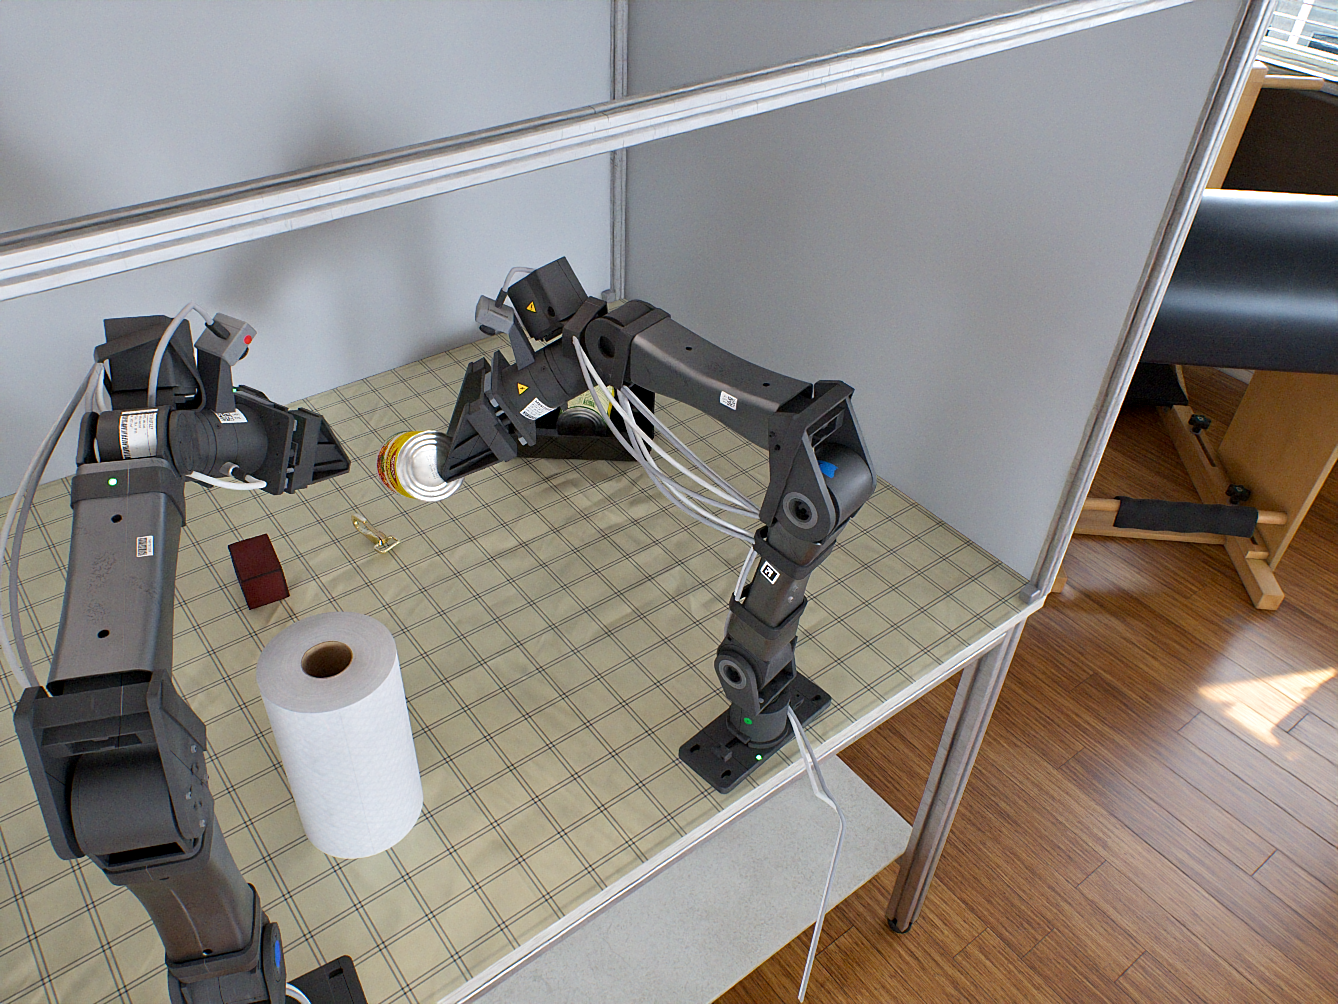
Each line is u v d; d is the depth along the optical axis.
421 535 1.451
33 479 0.799
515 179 1.716
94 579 0.689
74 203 1.337
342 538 1.440
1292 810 2.187
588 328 1.027
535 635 1.316
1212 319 2.275
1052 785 2.209
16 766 1.144
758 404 0.925
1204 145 1.012
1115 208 1.128
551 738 1.196
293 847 1.081
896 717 2.330
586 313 1.060
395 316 1.714
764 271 1.626
